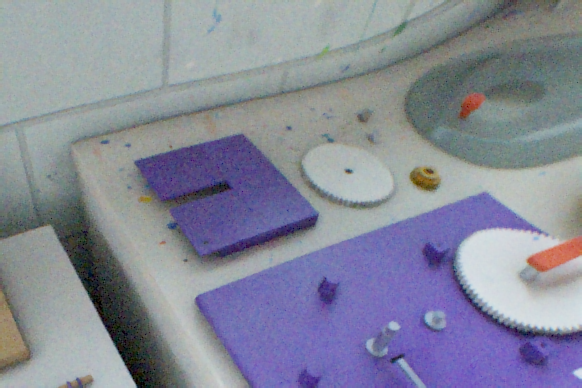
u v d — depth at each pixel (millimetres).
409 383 401
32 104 515
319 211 531
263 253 495
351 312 437
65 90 518
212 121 611
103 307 826
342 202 535
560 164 588
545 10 739
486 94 667
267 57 600
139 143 581
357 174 558
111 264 642
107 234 598
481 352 421
